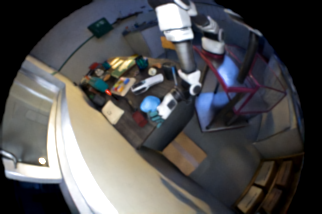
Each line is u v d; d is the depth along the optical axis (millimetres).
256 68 779
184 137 766
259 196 401
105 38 929
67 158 192
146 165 423
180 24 95
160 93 542
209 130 946
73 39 469
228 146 954
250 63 138
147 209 165
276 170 345
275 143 374
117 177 203
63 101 350
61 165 155
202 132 1075
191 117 1145
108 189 149
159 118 402
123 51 1468
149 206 179
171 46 732
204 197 561
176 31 121
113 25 727
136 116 498
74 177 165
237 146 905
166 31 136
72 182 149
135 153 468
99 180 151
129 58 754
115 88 649
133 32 933
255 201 410
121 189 175
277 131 313
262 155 692
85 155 178
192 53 202
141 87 536
